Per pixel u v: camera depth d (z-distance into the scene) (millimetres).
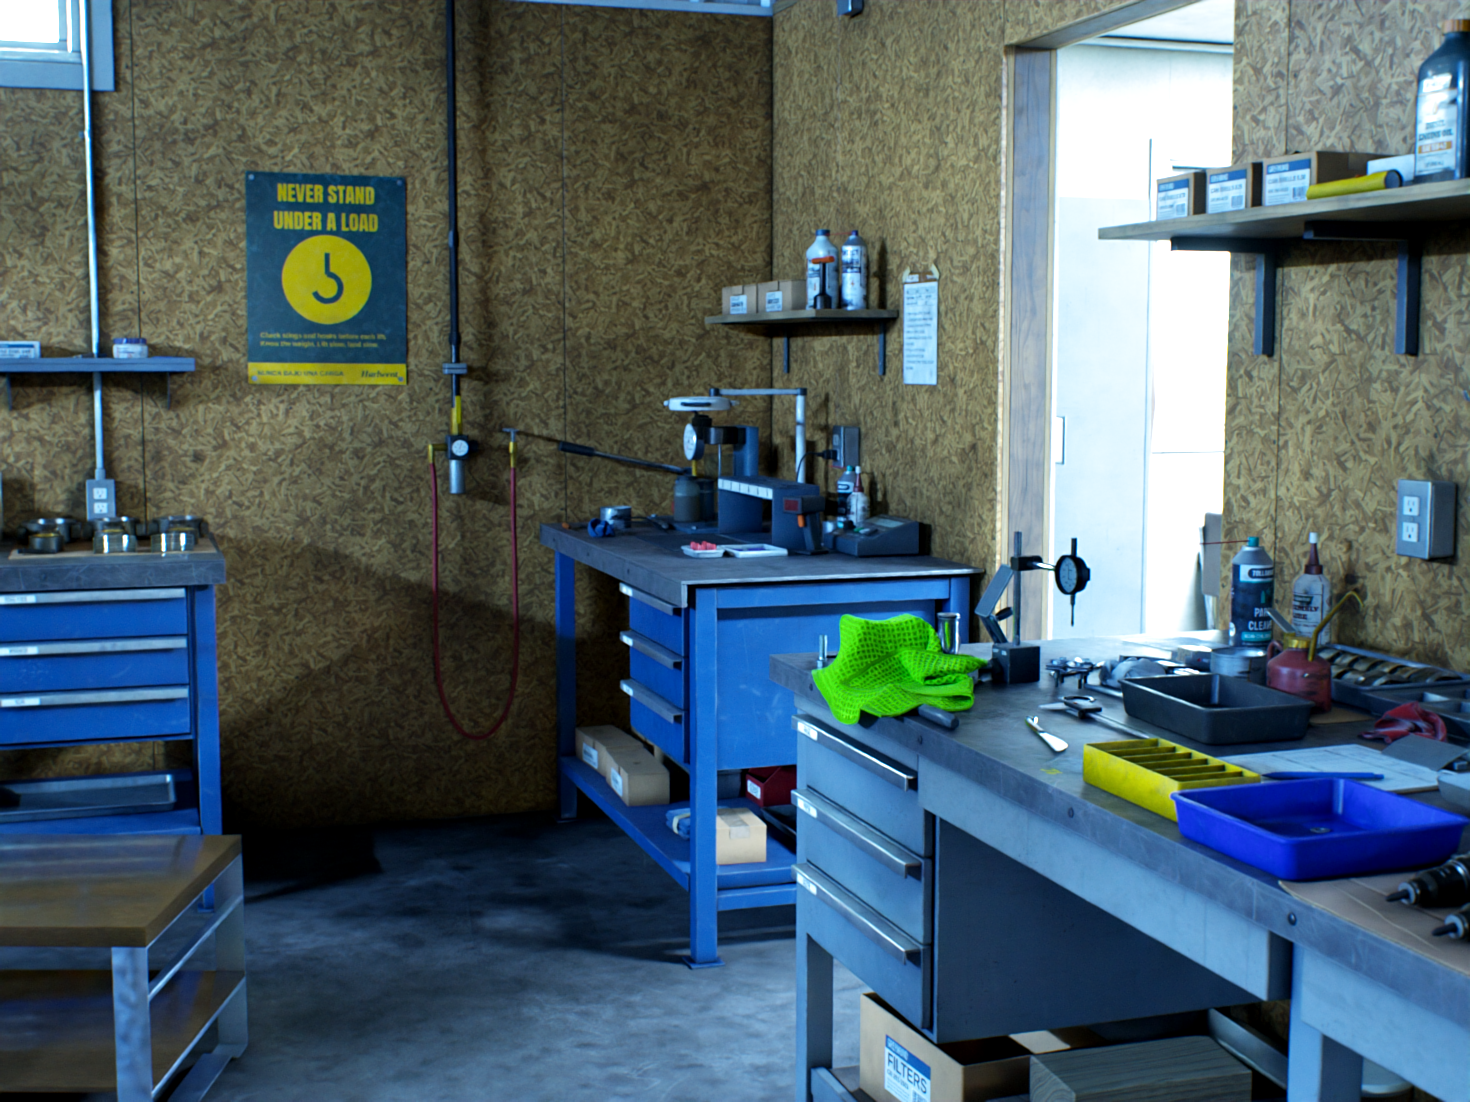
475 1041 3724
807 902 3000
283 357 5234
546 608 5546
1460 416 2740
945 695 2600
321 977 4109
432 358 5370
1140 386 4696
